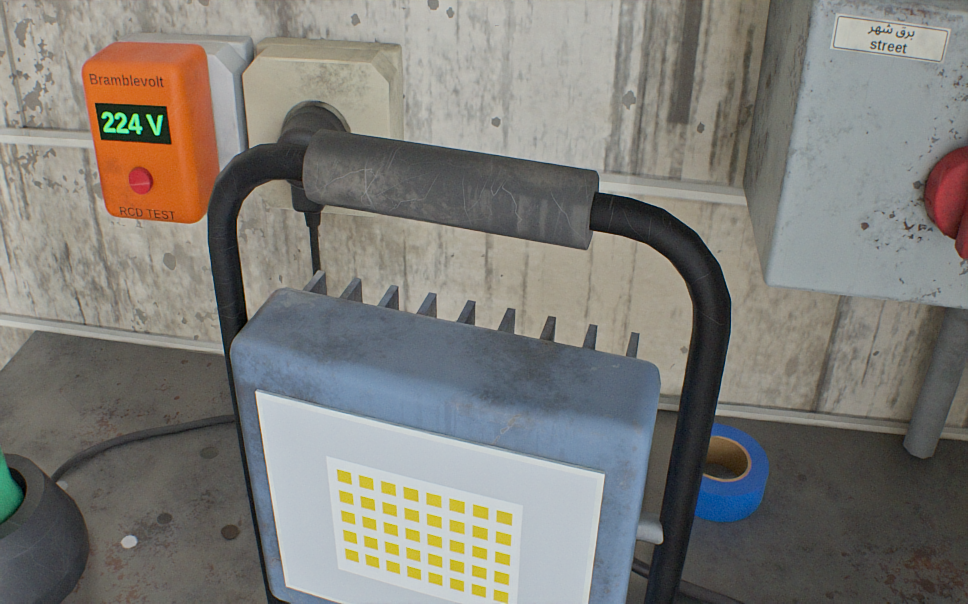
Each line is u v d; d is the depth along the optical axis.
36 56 0.522
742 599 0.455
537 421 0.268
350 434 0.290
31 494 0.436
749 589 0.460
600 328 0.560
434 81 0.496
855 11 0.342
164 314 0.608
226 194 0.289
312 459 0.302
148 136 0.452
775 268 0.405
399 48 0.482
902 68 0.350
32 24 0.512
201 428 0.552
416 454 0.286
